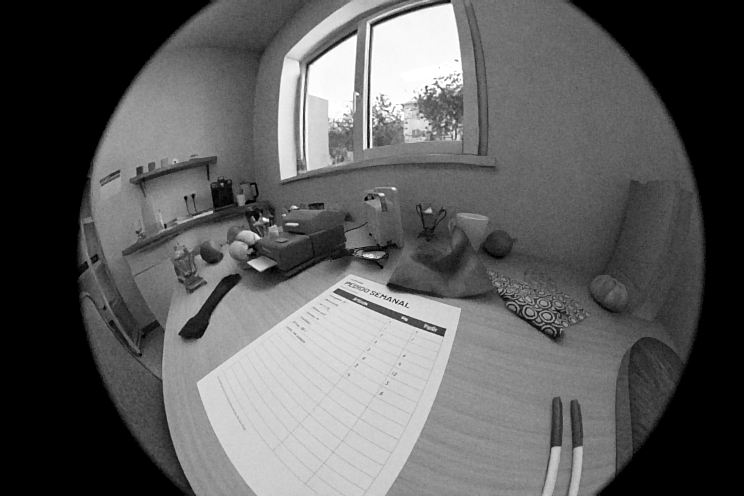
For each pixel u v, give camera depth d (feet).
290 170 3.578
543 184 1.096
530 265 1.124
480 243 1.249
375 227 1.398
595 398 0.172
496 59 0.722
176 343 0.322
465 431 0.263
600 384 0.201
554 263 1.154
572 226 1.045
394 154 2.277
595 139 0.572
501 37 0.512
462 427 0.275
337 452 0.218
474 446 0.219
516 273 1.011
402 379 0.426
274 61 2.005
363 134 2.395
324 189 2.685
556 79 0.508
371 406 0.345
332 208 2.346
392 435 0.271
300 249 0.984
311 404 0.328
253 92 2.913
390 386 0.404
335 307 0.727
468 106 1.459
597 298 0.557
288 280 0.925
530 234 1.339
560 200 1.046
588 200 0.858
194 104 1.444
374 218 1.335
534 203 1.215
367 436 0.267
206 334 0.442
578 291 0.734
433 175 1.673
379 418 0.314
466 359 0.478
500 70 0.779
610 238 0.787
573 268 1.048
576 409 0.176
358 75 1.884
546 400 0.267
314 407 0.322
